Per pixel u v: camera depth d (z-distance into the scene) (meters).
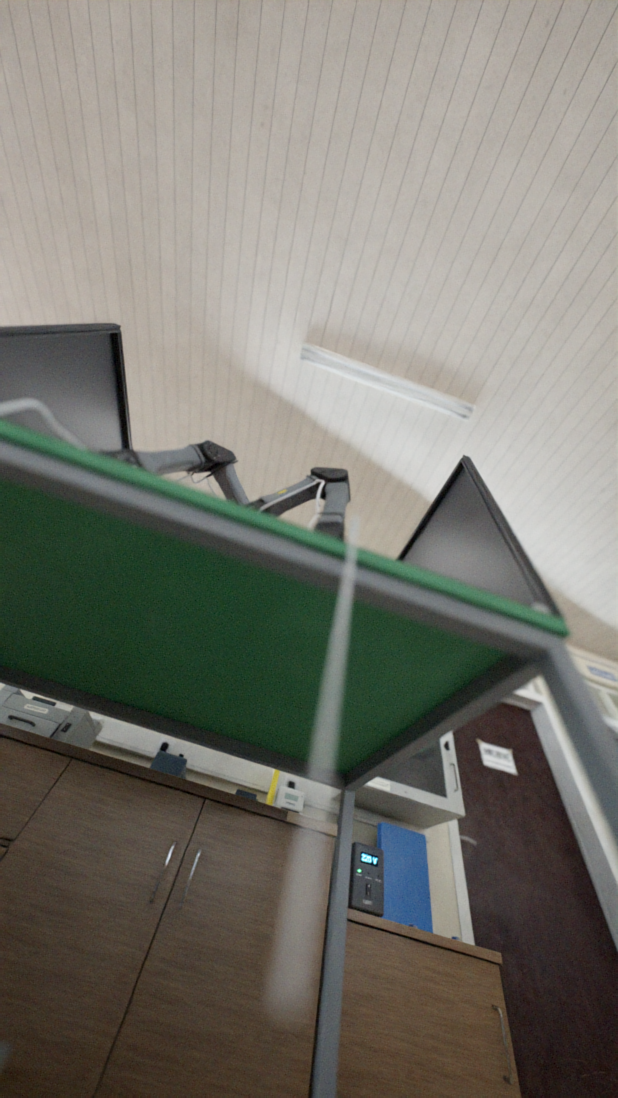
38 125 1.624
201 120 1.517
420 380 2.024
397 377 2.002
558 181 1.440
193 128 1.537
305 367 2.096
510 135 1.386
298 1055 0.774
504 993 1.437
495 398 2.012
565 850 1.946
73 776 1.034
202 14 1.336
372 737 0.802
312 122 1.461
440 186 1.511
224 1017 0.785
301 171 1.561
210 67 1.417
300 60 1.363
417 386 2.011
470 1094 0.888
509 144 1.401
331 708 0.229
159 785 1.078
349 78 1.369
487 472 2.309
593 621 2.998
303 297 1.868
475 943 1.531
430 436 2.225
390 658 0.578
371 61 1.333
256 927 0.906
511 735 2.440
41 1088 0.663
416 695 0.641
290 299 1.885
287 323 1.962
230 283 1.889
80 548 0.541
